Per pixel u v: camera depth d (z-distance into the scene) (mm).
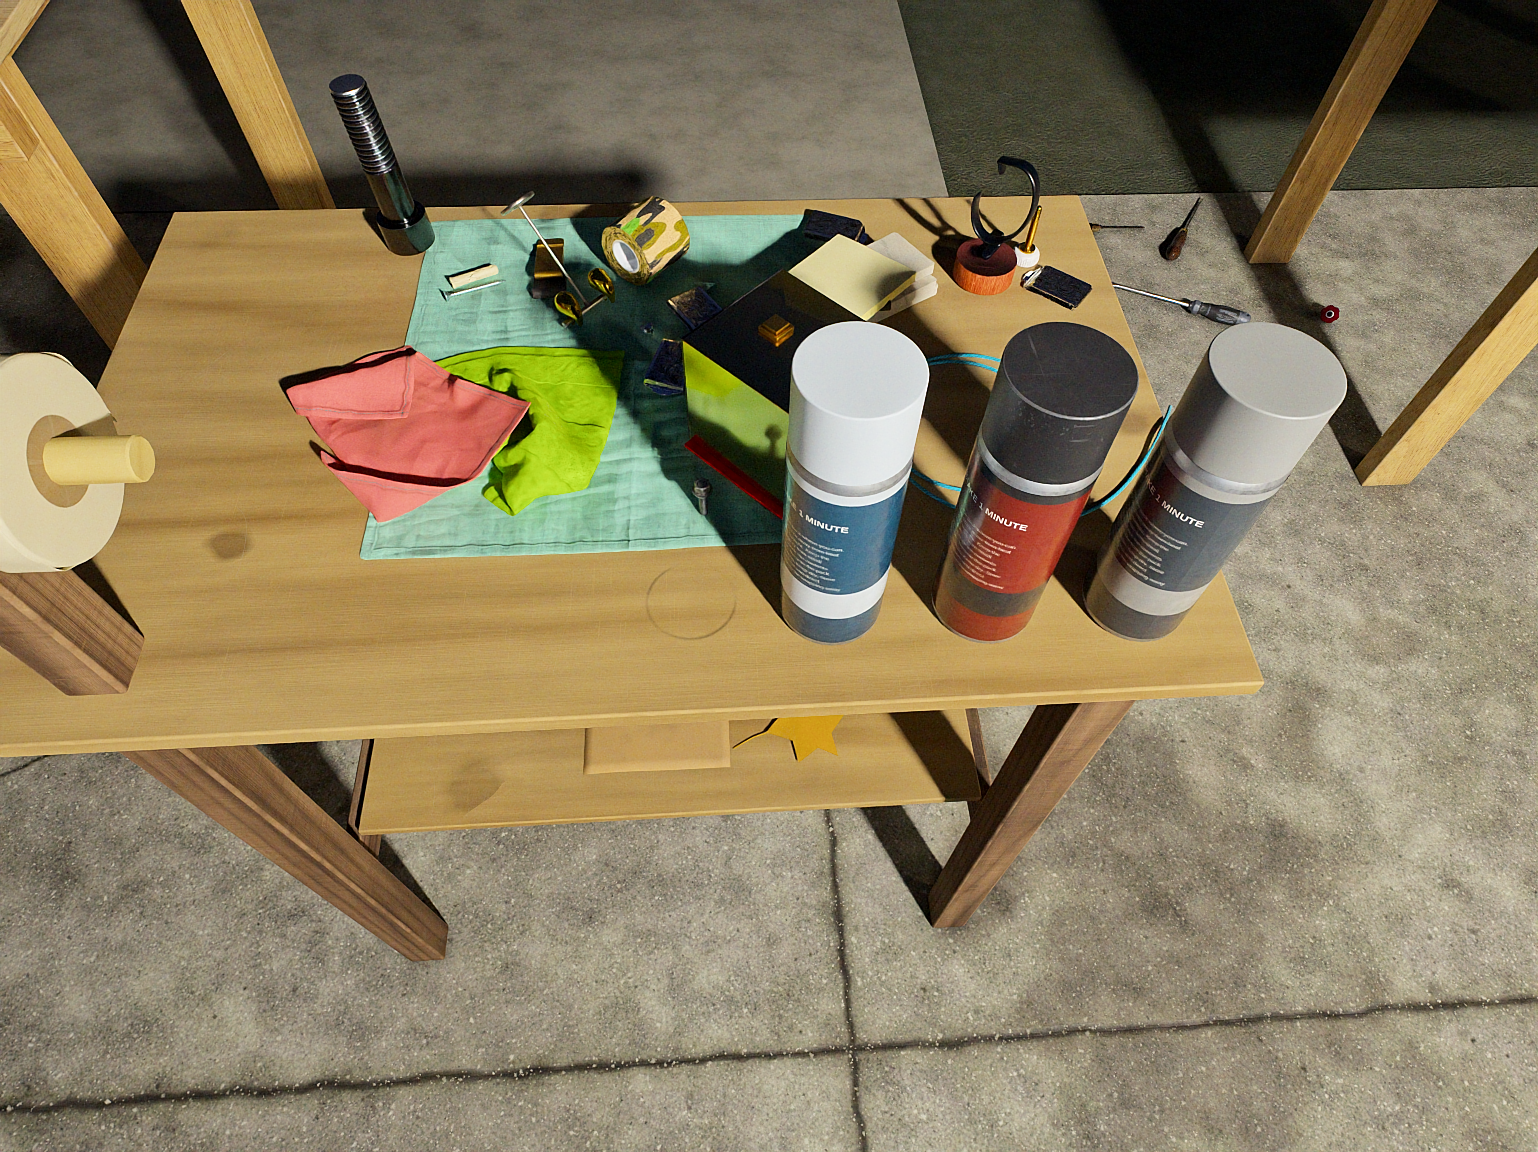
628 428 702
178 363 729
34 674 584
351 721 572
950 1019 1212
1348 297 1988
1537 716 1468
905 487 501
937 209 856
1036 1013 1218
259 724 570
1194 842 1345
